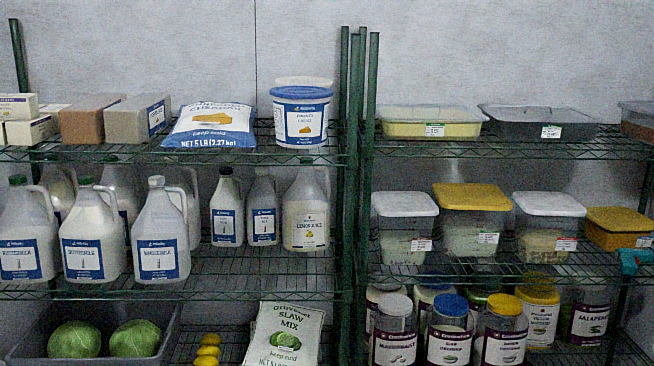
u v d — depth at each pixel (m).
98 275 1.551
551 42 1.834
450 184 1.904
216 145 1.463
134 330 1.807
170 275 1.564
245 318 2.122
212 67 1.821
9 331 2.104
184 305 2.095
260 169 1.783
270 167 1.936
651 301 2.023
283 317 1.873
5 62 1.793
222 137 1.465
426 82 1.861
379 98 1.873
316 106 1.444
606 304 1.945
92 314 2.015
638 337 2.099
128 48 1.793
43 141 1.509
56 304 1.961
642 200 1.977
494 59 1.845
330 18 1.786
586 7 1.803
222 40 1.795
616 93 1.896
